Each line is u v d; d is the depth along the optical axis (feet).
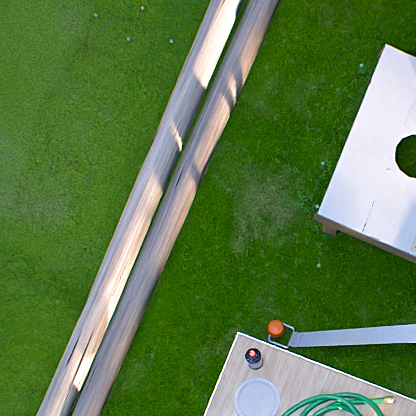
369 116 11.526
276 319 11.956
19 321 11.930
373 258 12.092
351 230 11.434
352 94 12.381
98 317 9.347
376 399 9.247
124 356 10.822
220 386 9.311
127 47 12.539
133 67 12.494
